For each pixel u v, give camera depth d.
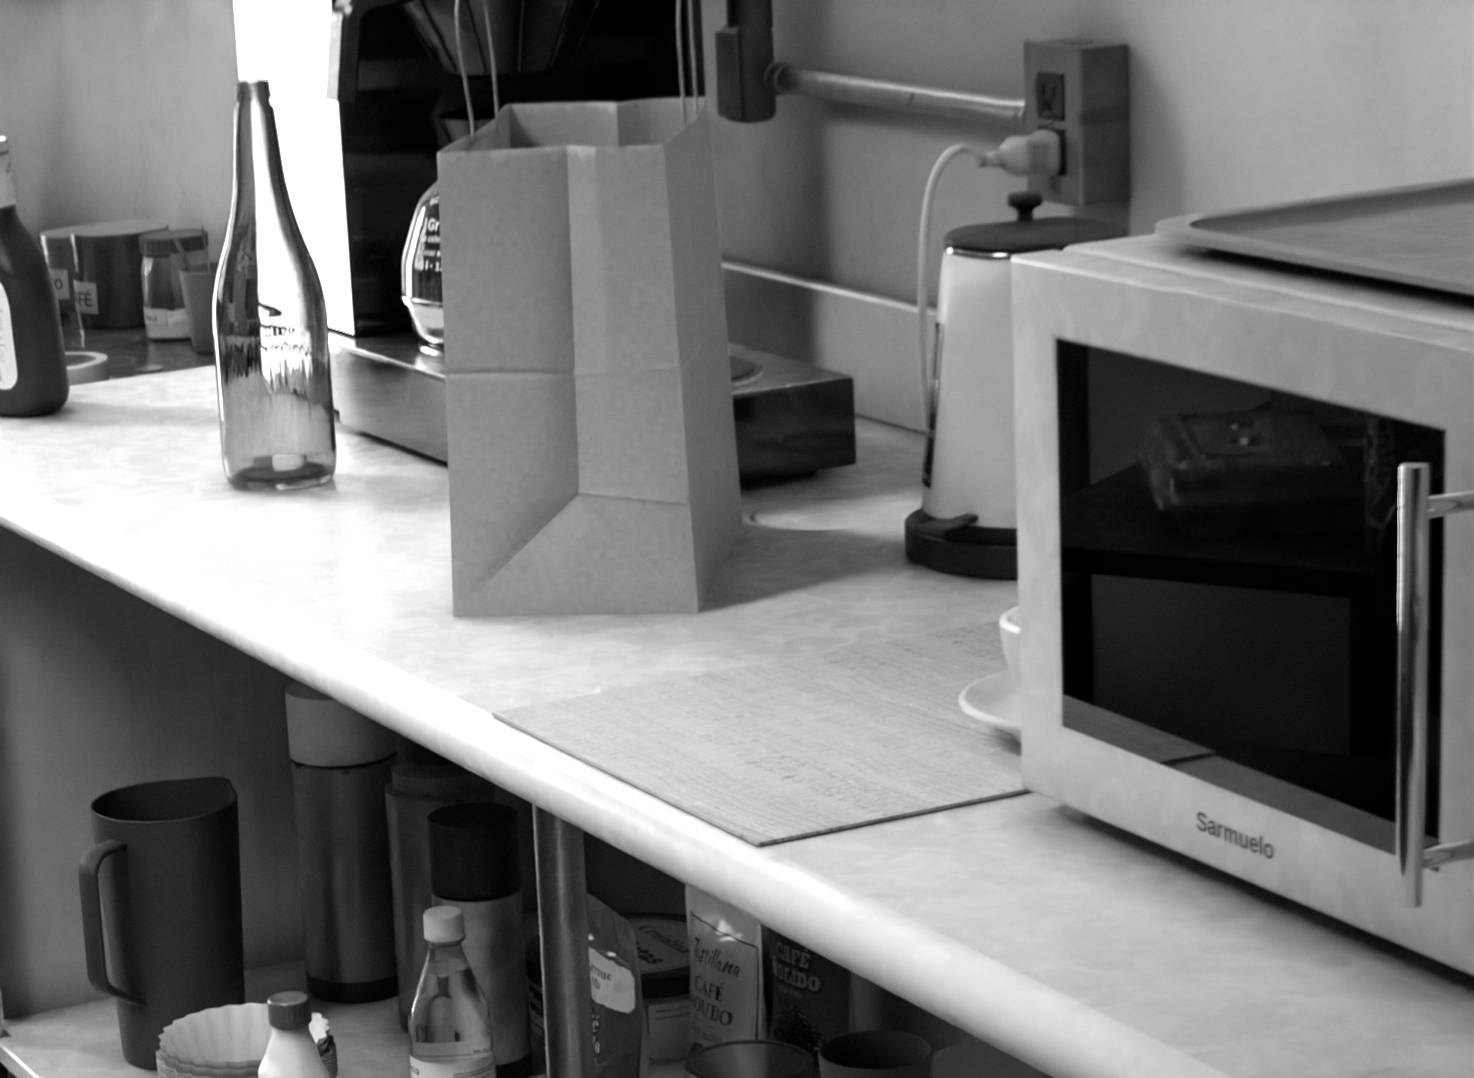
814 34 3.051
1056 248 2.466
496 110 2.584
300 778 3.481
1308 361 1.728
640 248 2.424
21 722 3.486
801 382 2.820
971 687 2.172
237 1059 3.254
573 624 2.482
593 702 2.287
